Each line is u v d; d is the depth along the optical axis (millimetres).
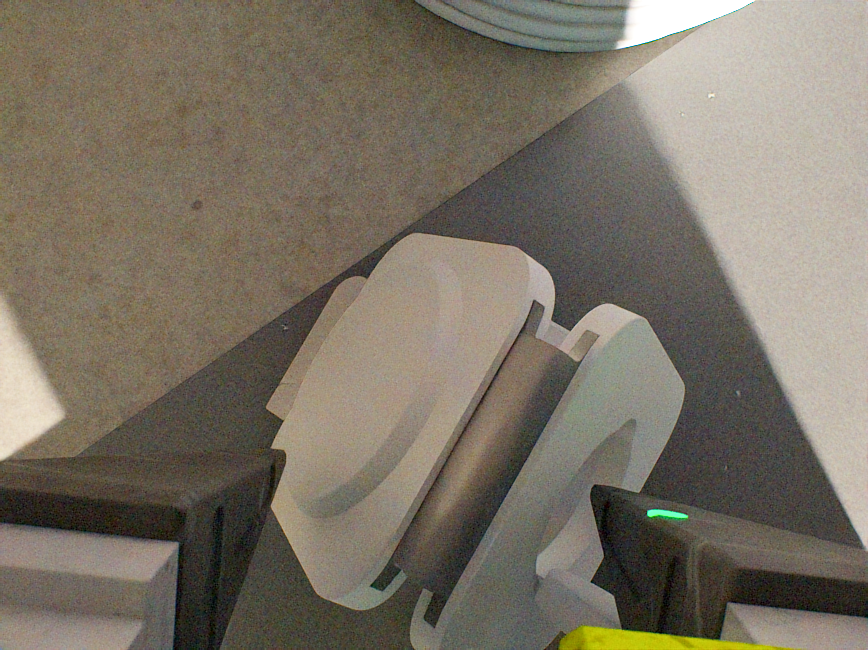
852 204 189
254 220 192
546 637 158
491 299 122
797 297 187
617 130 191
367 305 156
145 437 186
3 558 69
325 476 131
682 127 191
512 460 109
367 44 196
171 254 192
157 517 75
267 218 192
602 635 58
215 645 96
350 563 117
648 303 187
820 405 185
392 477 119
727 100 192
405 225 192
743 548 82
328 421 142
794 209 189
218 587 94
